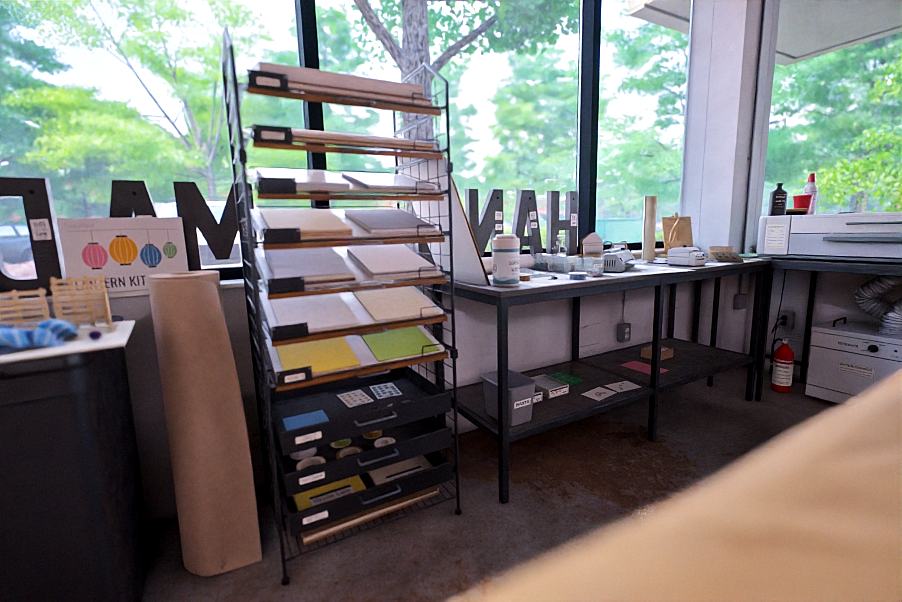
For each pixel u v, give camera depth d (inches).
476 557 55.24
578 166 102.88
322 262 54.33
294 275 48.98
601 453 79.46
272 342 47.60
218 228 63.27
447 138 55.06
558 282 67.30
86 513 38.25
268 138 44.66
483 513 63.70
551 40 239.47
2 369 33.91
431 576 52.42
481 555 55.56
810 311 108.16
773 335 117.91
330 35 928.65
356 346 57.68
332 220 53.62
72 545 38.05
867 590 8.32
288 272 49.70
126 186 57.34
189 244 61.75
